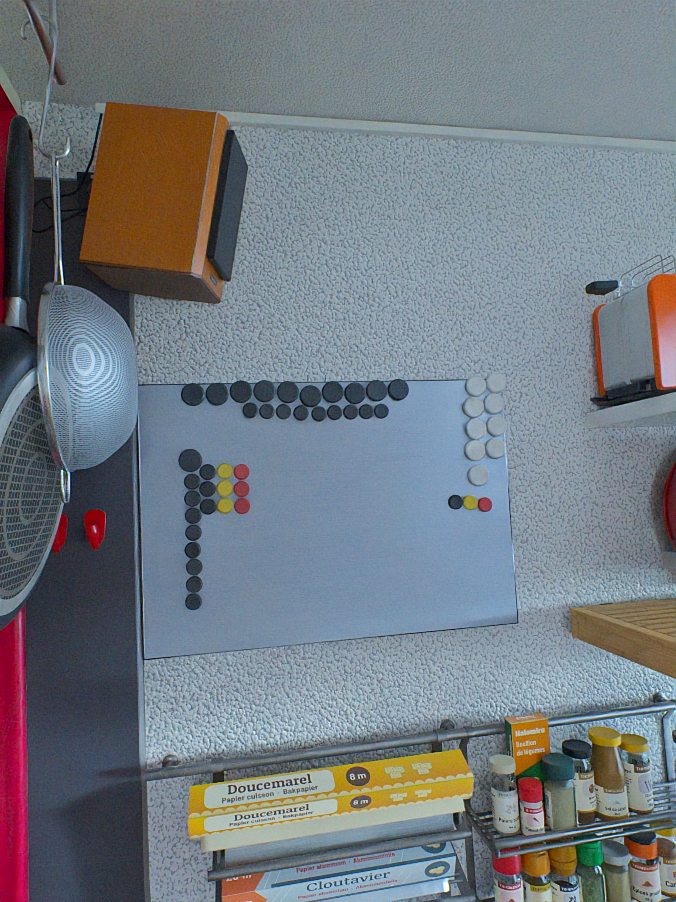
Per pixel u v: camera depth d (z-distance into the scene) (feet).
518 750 2.696
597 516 3.085
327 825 2.415
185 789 2.613
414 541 2.865
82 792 2.514
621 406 2.830
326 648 2.776
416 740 2.696
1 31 2.328
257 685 2.705
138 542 2.647
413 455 2.900
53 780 2.498
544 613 2.987
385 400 2.897
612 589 3.066
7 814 2.428
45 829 2.477
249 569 2.713
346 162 2.994
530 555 2.999
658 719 3.053
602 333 3.066
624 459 3.140
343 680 2.778
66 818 2.495
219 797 2.396
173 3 2.238
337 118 2.977
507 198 3.142
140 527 2.641
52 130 2.743
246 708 2.688
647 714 3.044
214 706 2.664
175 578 2.651
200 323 2.794
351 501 2.825
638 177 3.301
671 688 3.080
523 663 2.945
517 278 3.114
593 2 2.334
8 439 1.413
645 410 2.668
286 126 2.928
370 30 2.419
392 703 2.810
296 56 2.541
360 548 2.814
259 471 2.757
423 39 2.482
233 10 2.285
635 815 2.721
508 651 2.936
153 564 2.639
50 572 2.562
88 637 2.568
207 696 2.662
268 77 2.660
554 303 3.141
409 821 2.499
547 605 2.994
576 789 2.662
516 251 3.126
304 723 2.729
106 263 2.393
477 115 3.010
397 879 2.438
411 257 3.015
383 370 2.939
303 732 2.725
